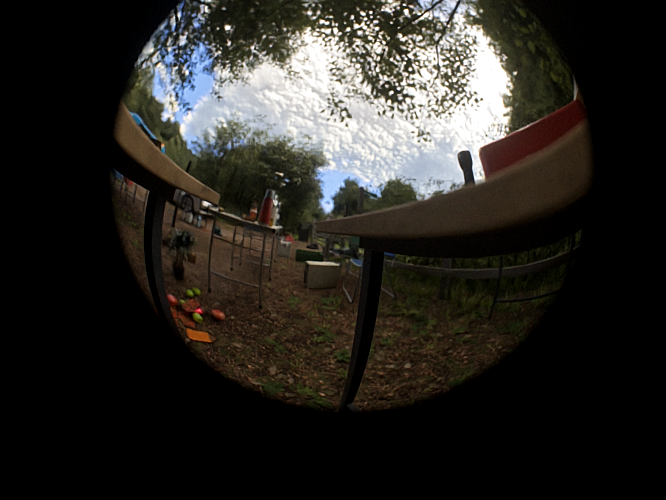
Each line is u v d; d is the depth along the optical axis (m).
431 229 0.051
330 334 0.531
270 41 2.100
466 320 0.417
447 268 1.085
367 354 0.118
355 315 0.830
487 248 0.064
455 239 0.093
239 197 8.040
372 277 0.189
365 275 0.198
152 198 0.055
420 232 0.056
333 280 1.514
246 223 0.837
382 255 0.210
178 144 22.266
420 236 0.056
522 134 0.052
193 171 6.666
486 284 0.888
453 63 2.493
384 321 0.722
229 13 1.599
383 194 20.224
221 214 0.763
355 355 0.116
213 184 7.031
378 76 2.431
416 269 1.408
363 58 2.170
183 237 0.525
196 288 0.363
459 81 2.841
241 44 1.920
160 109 12.134
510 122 8.691
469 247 0.078
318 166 10.158
